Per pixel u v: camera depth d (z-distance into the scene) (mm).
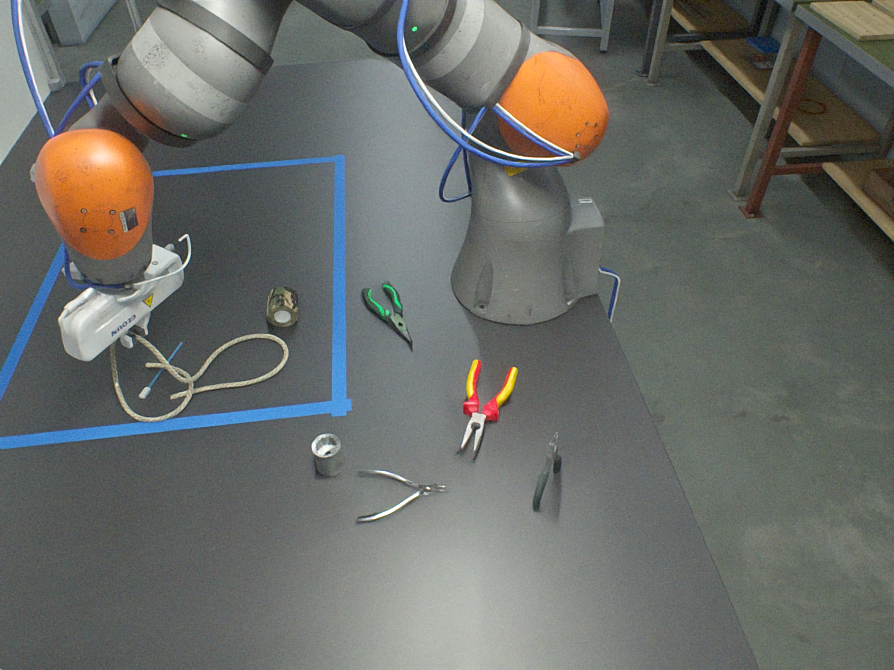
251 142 1644
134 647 778
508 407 1031
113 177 742
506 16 838
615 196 2955
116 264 829
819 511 1823
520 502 912
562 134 899
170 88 695
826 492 1865
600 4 4404
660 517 890
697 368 2214
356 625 795
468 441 987
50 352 1134
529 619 796
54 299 1233
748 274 2556
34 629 794
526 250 1088
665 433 2026
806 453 1962
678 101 3612
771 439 2001
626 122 3447
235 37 689
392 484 936
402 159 1570
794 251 2654
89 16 4500
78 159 722
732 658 758
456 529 884
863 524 1790
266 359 1113
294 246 1335
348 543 872
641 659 760
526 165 853
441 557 856
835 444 1982
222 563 854
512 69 838
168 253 959
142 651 775
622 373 1077
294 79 1903
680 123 3432
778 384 2156
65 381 1085
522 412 1024
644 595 814
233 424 1016
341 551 864
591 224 1126
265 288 1244
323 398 1051
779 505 1840
